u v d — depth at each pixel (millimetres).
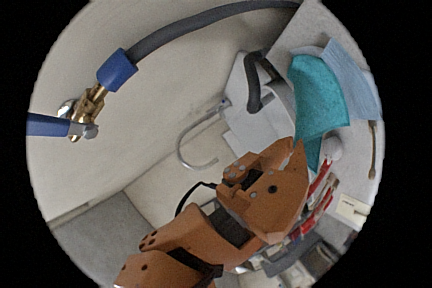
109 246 384
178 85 221
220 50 173
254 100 180
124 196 1270
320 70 59
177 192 1319
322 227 618
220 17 53
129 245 649
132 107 176
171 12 52
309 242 739
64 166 75
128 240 709
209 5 56
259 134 733
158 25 63
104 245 335
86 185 223
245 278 960
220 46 160
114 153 266
